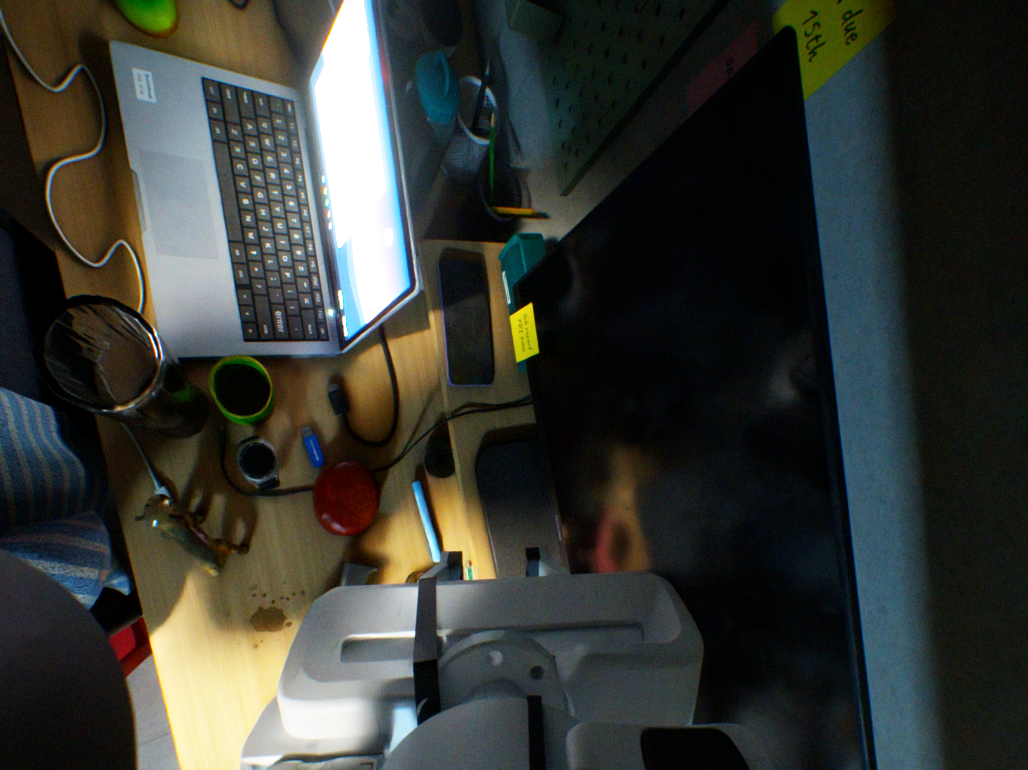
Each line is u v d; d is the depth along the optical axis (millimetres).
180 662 490
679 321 319
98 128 460
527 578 215
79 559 378
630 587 205
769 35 342
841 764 287
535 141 636
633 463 389
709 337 302
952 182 268
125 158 471
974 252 265
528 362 495
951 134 265
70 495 438
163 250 475
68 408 488
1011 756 293
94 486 470
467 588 207
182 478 494
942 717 323
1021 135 241
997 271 259
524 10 494
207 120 498
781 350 264
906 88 279
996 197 254
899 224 294
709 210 283
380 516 614
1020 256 250
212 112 499
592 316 393
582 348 413
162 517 425
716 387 305
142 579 474
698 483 335
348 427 586
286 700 150
